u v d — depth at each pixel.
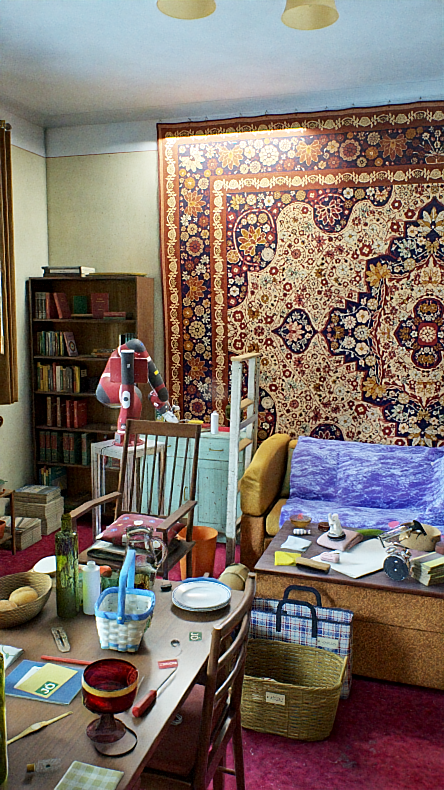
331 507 4.021
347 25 3.332
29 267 4.978
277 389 4.744
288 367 4.698
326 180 4.453
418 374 4.415
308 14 1.534
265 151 4.566
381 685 2.915
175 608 2.023
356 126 4.357
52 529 4.821
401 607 2.850
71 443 5.031
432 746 2.514
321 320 4.575
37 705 1.529
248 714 2.585
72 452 5.038
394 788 2.293
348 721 2.660
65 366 5.028
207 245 4.769
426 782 2.324
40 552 4.434
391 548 2.920
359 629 2.921
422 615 2.825
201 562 3.908
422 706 2.765
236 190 4.657
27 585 2.092
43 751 1.372
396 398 4.489
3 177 4.218
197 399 4.939
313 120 4.437
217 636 1.655
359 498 4.056
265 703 2.537
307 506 4.035
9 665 1.695
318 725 2.506
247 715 2.583
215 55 3.747
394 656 2.887
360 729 2.610
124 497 3.973
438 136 4.205
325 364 4.604
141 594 1.895
